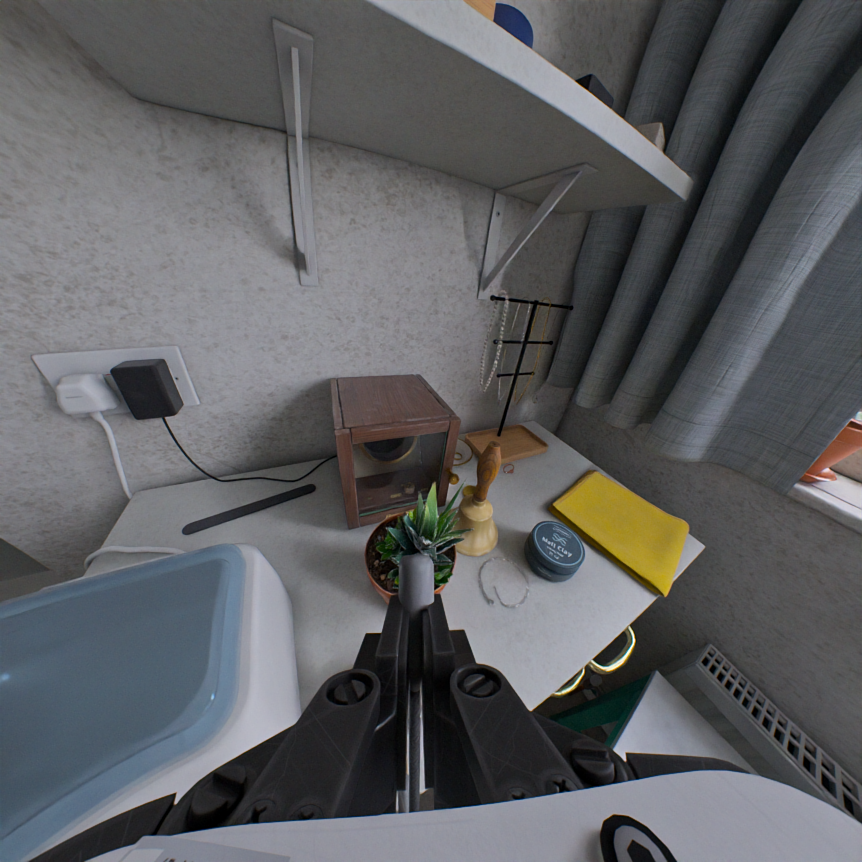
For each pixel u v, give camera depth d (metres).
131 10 0.116
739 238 0.293
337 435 0.244
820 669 0.332
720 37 0.231
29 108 0.162
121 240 0.217
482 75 0.142
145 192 0.208
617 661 0.293
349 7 0.105
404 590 0.079
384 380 0.374
